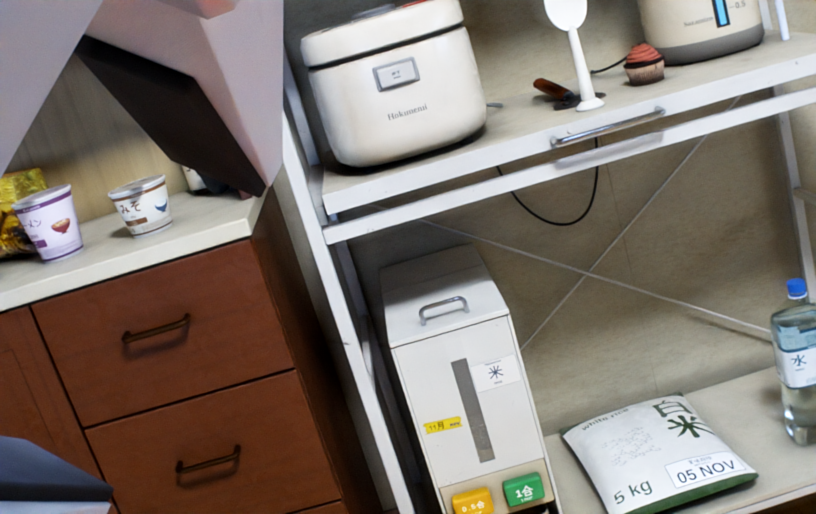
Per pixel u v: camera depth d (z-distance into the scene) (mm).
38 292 1366
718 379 1972
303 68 1742
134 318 1391
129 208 1426
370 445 1963
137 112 102
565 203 1845
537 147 1347
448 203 1370
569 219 1854
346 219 1827
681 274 1901
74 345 1397
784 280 1919
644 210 1859
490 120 1545
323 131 1777
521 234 1857
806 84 1807
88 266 1361
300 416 1451
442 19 1321
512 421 1480
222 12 68
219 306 1394
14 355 1395
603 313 1914
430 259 1775
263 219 1543
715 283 1911
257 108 98
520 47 1755
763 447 1674
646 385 1965
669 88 1378
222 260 1375
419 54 1316
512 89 1777
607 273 1890
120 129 1737
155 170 1763
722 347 1952
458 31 1352
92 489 103
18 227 1549
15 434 1430
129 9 77
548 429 1979
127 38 85
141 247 1372
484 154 1345
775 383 1874
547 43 1756
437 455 1488
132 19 79
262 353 1419
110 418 1433
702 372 1965
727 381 1942
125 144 1746
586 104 1390
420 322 1472
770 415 1768
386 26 1302
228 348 1413
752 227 1883
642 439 1692
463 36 1364
